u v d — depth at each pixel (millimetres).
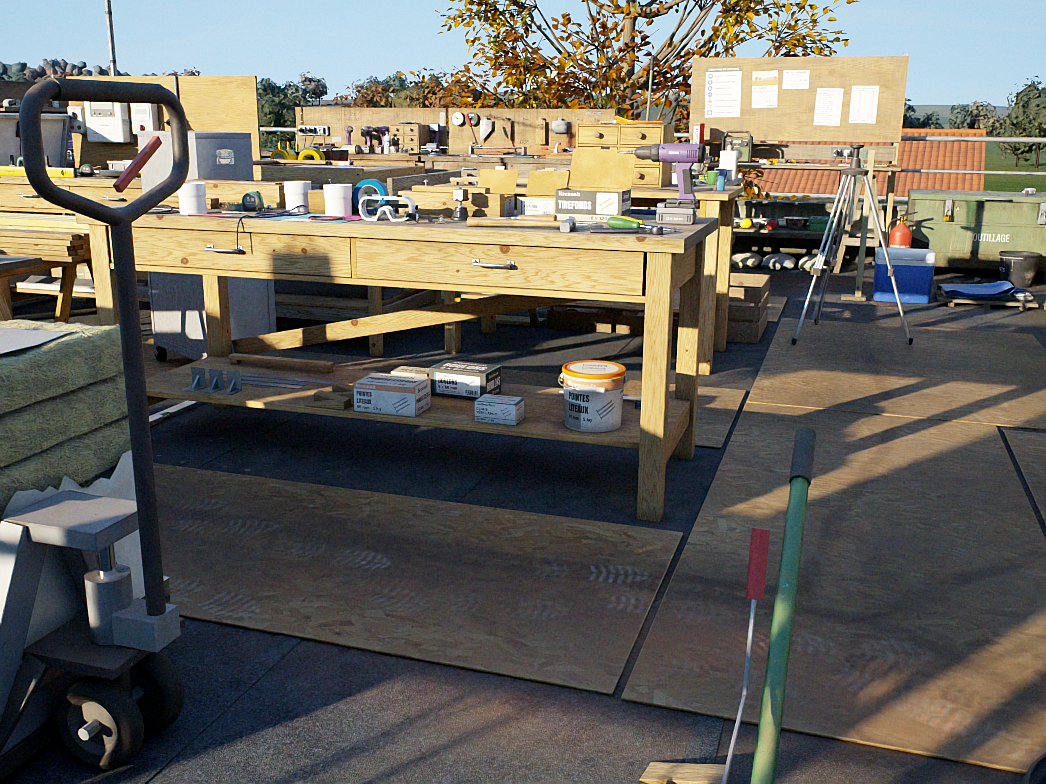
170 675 1912
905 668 2207
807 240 8806
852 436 3844
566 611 2449
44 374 1917
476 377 3475
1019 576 2664
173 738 1944
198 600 2486
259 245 3227
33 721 1850
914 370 4887
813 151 8539
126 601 1826
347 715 2030
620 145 4982
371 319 3929
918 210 7847
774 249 8911
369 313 5066
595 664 2211
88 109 6111
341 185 3369
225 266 3285
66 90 1479
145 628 1786
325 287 5341
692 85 8708
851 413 4150
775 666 1423
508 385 3705
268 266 3235
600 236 2858
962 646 2304
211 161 4305
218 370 3608
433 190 3336
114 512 1808
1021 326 6035
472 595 2525
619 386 3145
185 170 1762
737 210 8933
